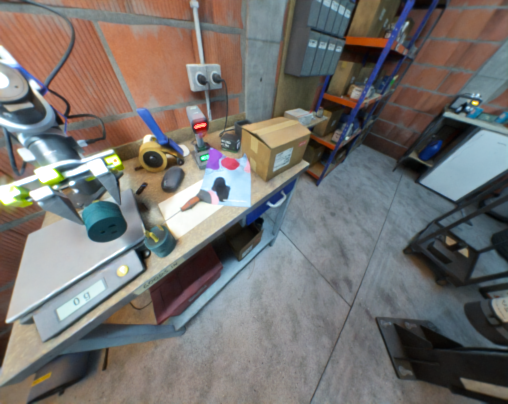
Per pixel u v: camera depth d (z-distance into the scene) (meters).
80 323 0.246
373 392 0.747
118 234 0.264
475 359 0.569
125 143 0.581
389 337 0.891
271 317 0.954
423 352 0.753
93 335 0.317
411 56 1.608
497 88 1.517
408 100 2.141
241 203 0.465
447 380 0.646
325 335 0.904
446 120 1.906
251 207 0.468
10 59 0.179
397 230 1.499
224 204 0.457
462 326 0.957
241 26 0.634
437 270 1.226
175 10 0.470
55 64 0.369
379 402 0.723
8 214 0.450
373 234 1.447
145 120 0.428
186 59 0.568
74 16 0.350
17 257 0.522
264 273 1.140
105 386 0.701
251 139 0.516
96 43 0.398
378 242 1.387
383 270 1.204
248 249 0.975
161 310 0.610
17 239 0.497
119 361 0.765
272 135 0.486
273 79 0.912
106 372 0.733
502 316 0.500
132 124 0.564
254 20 0.640
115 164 0.270
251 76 0.794
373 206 1.720
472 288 1.135
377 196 1.850
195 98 0.676
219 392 0.723
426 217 1.655
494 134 1.417
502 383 0.496
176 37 0.511
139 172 0.537
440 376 0.672
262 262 1.197
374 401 0.725
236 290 1.049
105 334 0.348
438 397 0.737
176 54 0.538
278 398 0.722
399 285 1.128
